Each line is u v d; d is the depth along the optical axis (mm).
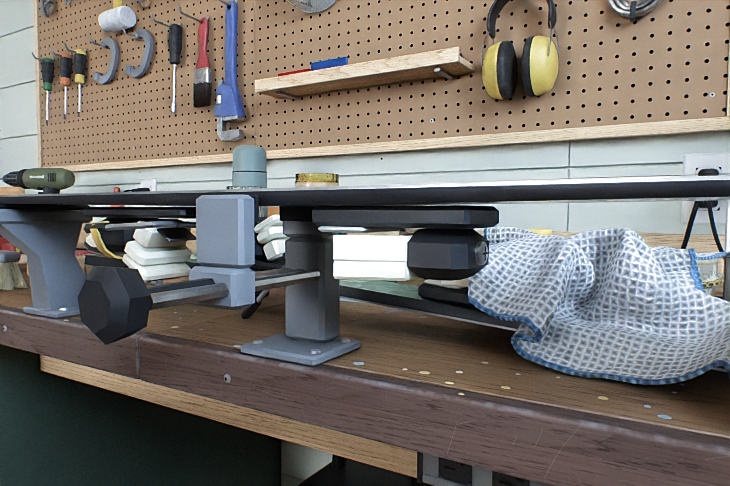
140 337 524
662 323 429
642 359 394
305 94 1207
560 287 420
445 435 359
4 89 1951
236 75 1299
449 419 357
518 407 336
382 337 523
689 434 295
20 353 805
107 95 1599
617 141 915
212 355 471
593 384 382
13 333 648
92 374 757
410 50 1081
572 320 456
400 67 997
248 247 376
